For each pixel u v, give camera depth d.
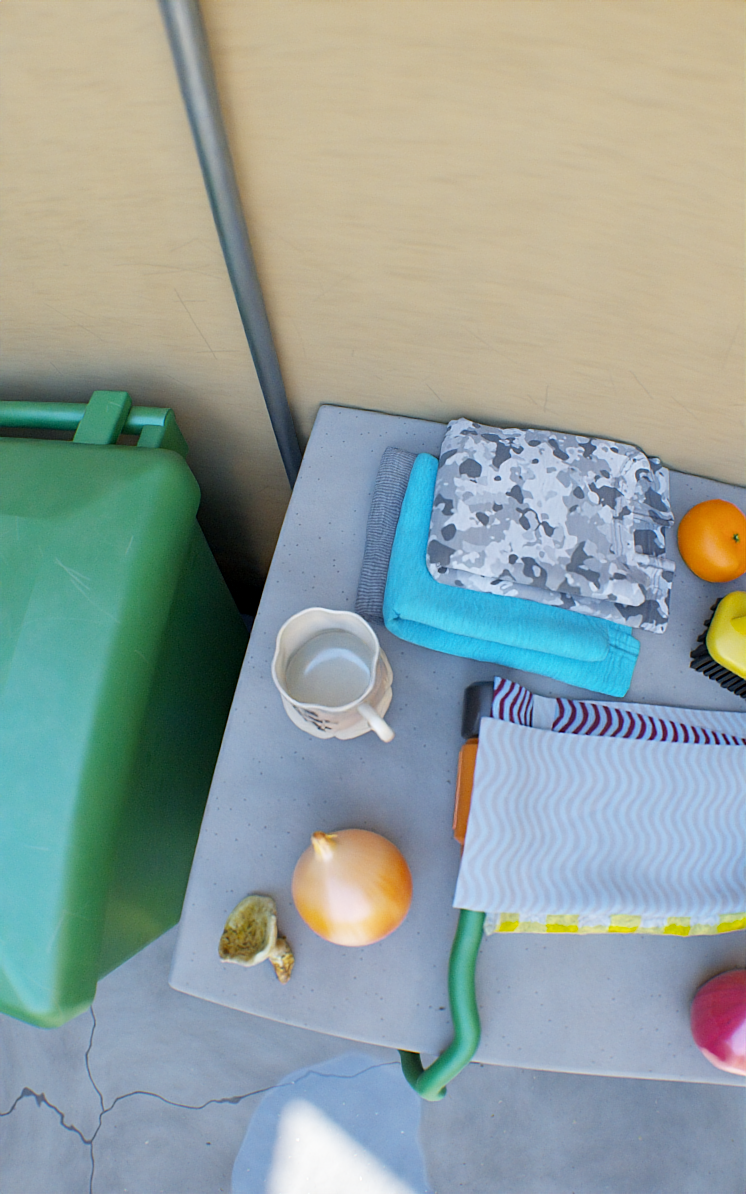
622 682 0.471
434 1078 0.372
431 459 0.520
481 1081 1.037
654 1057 0.379
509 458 0.507
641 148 0.281
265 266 0.431
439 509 0.488
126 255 0.435
